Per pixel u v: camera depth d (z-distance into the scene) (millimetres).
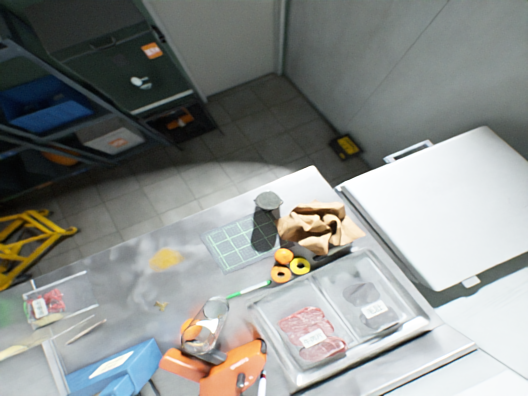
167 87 868
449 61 616
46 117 879
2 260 1306
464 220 454
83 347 404
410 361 342
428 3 573
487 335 347
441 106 718
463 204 462
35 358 329
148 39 654
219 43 1151
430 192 472
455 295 465
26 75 882
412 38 662
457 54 589
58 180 1314
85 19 613
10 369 326
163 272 432
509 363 295
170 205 1347
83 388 318
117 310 418
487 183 471
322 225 377
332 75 1107
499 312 380
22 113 917
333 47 975
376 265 416
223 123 1480
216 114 1500
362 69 910
